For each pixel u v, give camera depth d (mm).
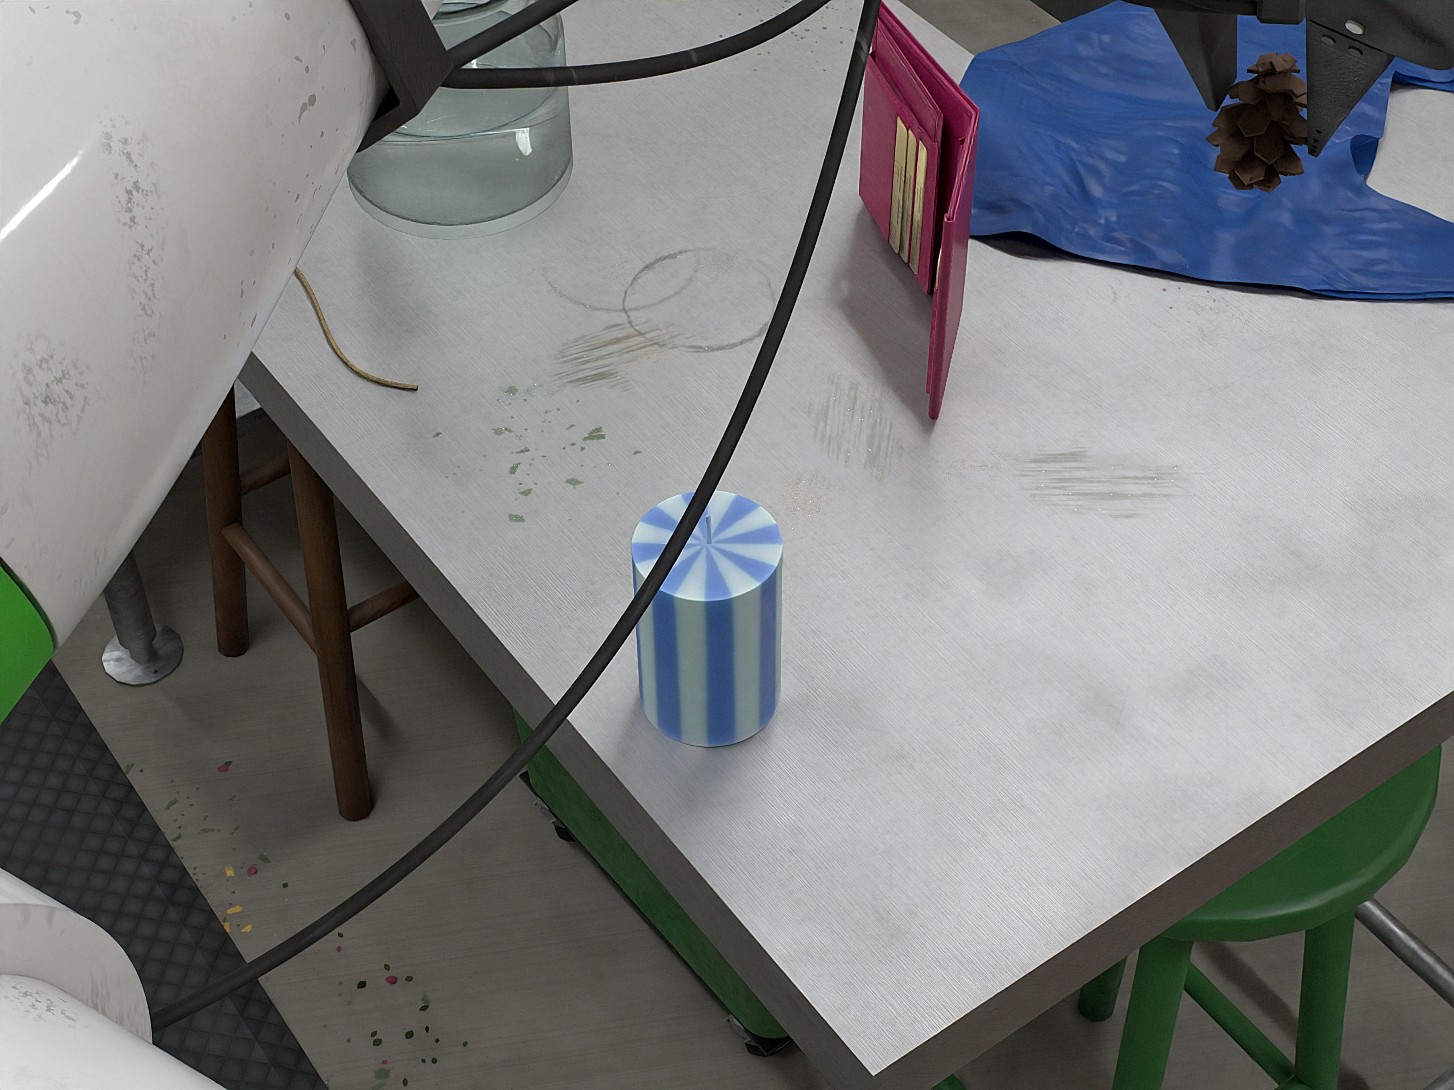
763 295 1236
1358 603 1080
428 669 2230
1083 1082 1913
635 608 524
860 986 941
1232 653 1060
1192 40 737
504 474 1146
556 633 1074
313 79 399
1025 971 944
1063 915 963
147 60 370
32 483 359
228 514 2086
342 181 1309
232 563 2138
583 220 1282
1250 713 1035
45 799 2116
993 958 949
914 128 1176
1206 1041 1938
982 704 1041
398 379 1195
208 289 384
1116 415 1169
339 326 1224
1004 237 1267
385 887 492
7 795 2120
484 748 2162
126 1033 309
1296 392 1179
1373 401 1173
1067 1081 1914
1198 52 745
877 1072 913
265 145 390
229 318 393
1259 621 1073
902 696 1045
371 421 1173
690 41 1398
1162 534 1112
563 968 1996
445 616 1129
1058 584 1090
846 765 1018
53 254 356
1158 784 1009
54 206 357
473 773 2142
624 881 1929
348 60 408
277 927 2029
